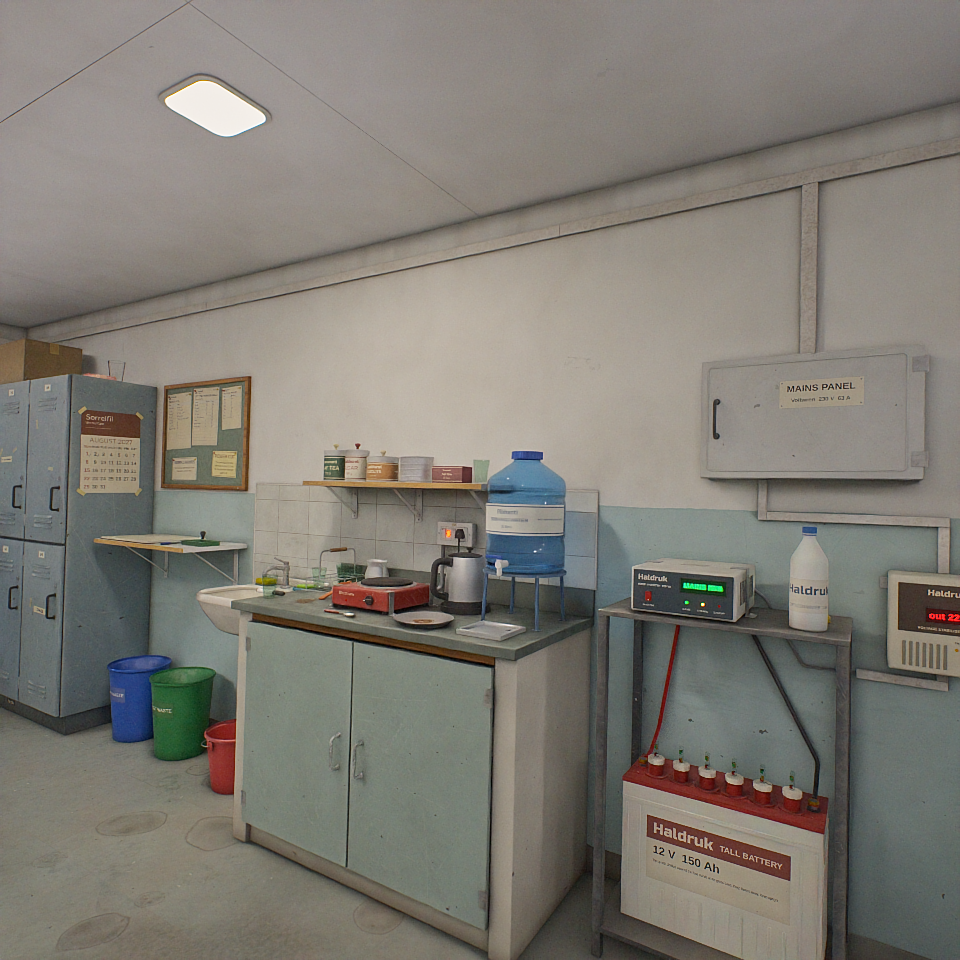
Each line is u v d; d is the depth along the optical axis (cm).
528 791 174.3
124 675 303.1
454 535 237.6
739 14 136.2
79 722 317.8
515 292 231.9
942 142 164.3
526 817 173.4
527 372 228.4
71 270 311.8
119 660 321.3
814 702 177.5
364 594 209.6
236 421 311.3
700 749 193.2
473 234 242.4
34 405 328.1
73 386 312.7
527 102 168.8
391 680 187.4
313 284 285.3
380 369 265.1
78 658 316.1
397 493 239.8
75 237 269.6
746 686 186.9
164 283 328.5
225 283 321.1
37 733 314.2
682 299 199.9
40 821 233.0
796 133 180.0
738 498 189.5
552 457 222.2
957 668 152.1
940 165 165.7
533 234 226.9
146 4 137.5
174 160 203.5
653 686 201.3
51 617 309.6
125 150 198.1
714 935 164.2
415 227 250.8
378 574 247.5
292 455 291.7
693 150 190.2
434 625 187.4
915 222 168.2
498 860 169.0
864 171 173.4
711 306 195.2
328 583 275.0
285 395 295.3
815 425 169.4
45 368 360.4
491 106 170.9
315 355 285.6
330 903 191.0
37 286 338.8
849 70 153.1
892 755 167.6
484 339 238.4
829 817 174.8
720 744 190.2
